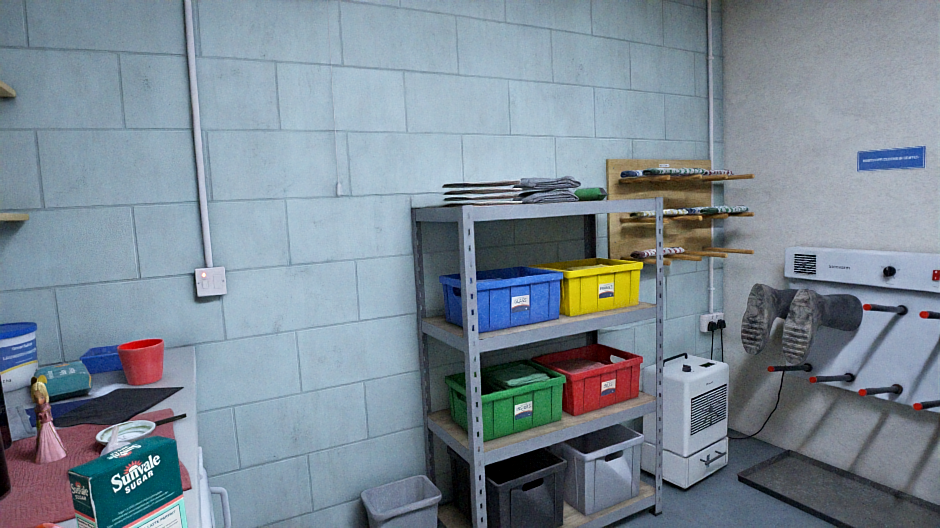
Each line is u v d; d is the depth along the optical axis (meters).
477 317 1.653
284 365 1.795
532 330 1.759
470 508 1.972
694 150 2.672
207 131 1.627
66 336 1.489
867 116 2.149
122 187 1.530
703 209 2.414
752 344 2.172
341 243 1.856
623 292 2.023
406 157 1.946
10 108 1.385
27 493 0.755
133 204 1.547
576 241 2.351
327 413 1.878
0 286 1.405
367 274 1.910
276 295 1.765
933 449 2.031
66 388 1.168
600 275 1.959
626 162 2.431
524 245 2.221
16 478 0.801
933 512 1.986
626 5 2.389
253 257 1.722
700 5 2.621
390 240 1.941
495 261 2.160
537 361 2.104
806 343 1.966
